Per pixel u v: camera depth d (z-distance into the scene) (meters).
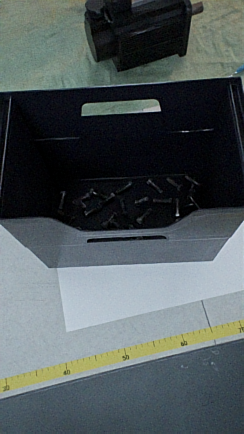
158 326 0.614
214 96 0.531
